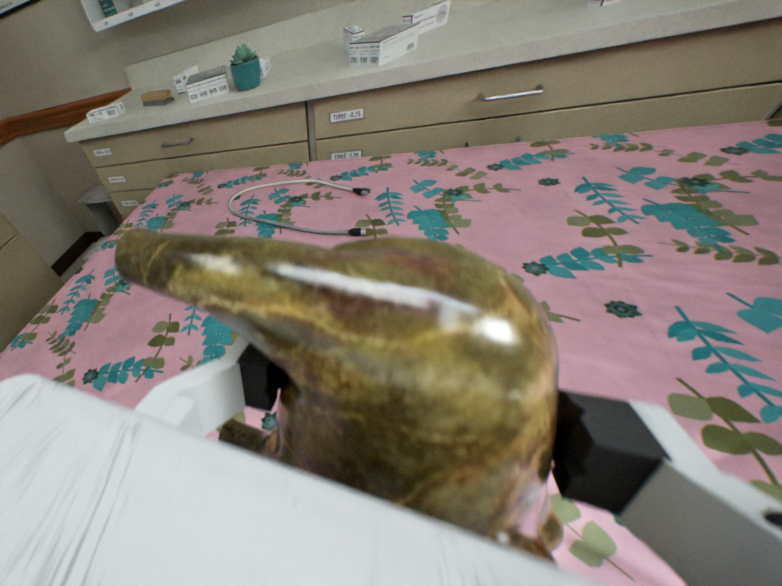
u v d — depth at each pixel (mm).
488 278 58
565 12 674
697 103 610
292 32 1090
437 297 56
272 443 135
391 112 780
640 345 347
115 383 491
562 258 449
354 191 690
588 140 622
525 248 477
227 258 67
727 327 338
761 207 427
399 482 65
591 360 348
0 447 63
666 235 433
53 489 53
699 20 530
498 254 482
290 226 657
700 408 297
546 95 669
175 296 77
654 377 323
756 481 257
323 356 63
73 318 633
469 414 55
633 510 58
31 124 1740
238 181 884
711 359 322
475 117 734
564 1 732
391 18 987
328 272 61
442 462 60
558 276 430
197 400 85
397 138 817
